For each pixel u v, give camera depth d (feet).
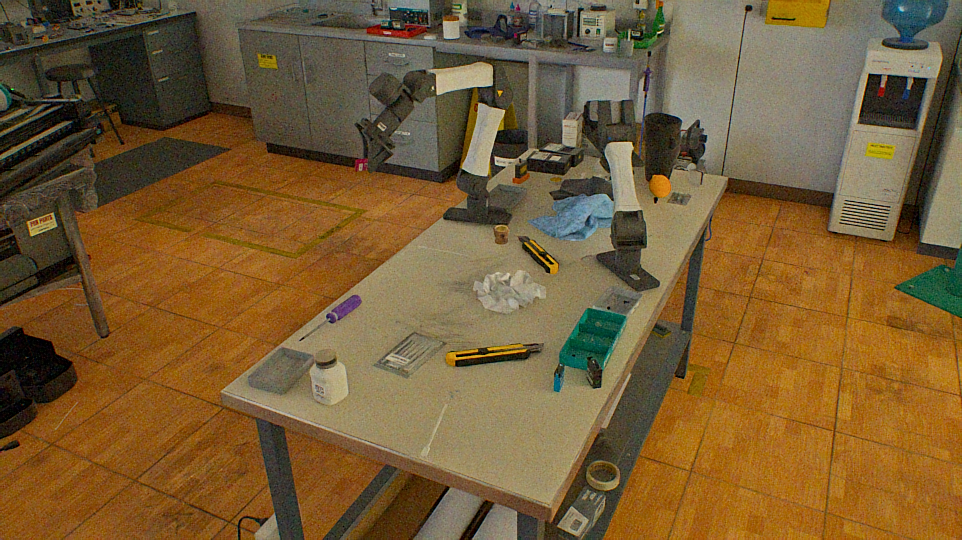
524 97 15.485
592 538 6.152
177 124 18.671
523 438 4.453
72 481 7.815
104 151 17.076
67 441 8.367
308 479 7.787
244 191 14.813
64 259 9.625
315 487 7.685
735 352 9.685
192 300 11.077
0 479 7.857
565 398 4.781
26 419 8.595
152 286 11.471
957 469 7.769
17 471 7.959
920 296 10.773
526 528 4.326
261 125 16.233
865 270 11.566
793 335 10.012
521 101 15.555
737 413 8.613
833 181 13.464
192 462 8.038
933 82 11.072
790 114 13.299
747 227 12.993
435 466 4.260
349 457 8.069
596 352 5.194
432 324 5.580
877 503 7.375
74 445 8.307
